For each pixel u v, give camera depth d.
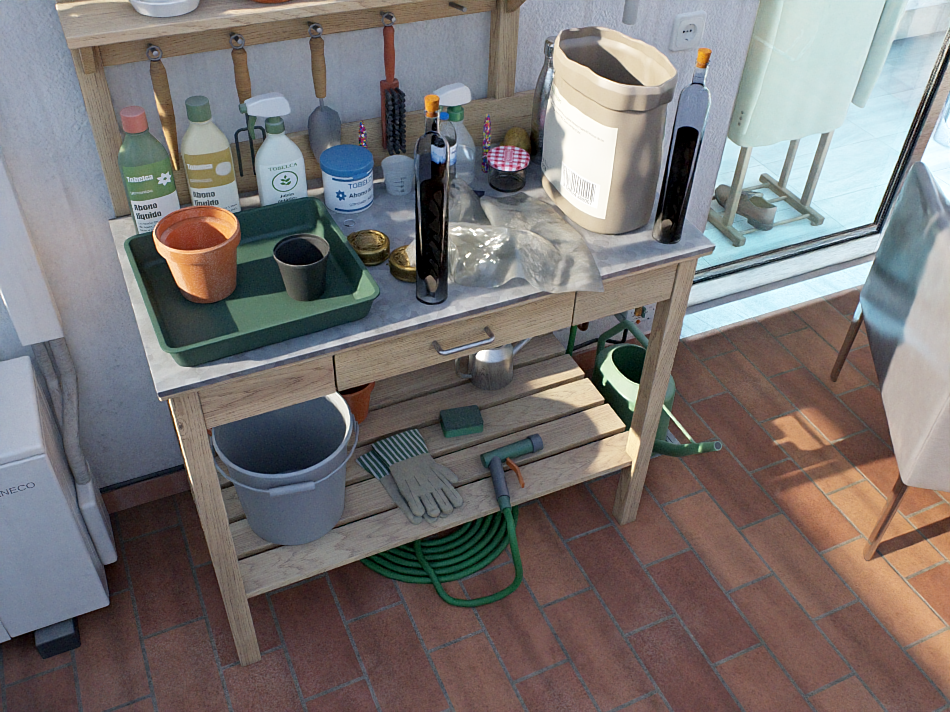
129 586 2.083
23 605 1.846
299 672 1.940
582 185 1.663
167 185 1.567
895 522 2.299
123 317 1.914
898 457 2.038
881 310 2.280
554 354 2.381
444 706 1.895
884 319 2.248
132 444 2.141
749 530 2.264
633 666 1.978
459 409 2.166
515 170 1.768
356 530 1.931
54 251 1.756
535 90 1.807
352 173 1.672
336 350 1.458
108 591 1.994
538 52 1.939
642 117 1.556
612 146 1.581
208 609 2.045
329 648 1.984
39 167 1.643
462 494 2.014
